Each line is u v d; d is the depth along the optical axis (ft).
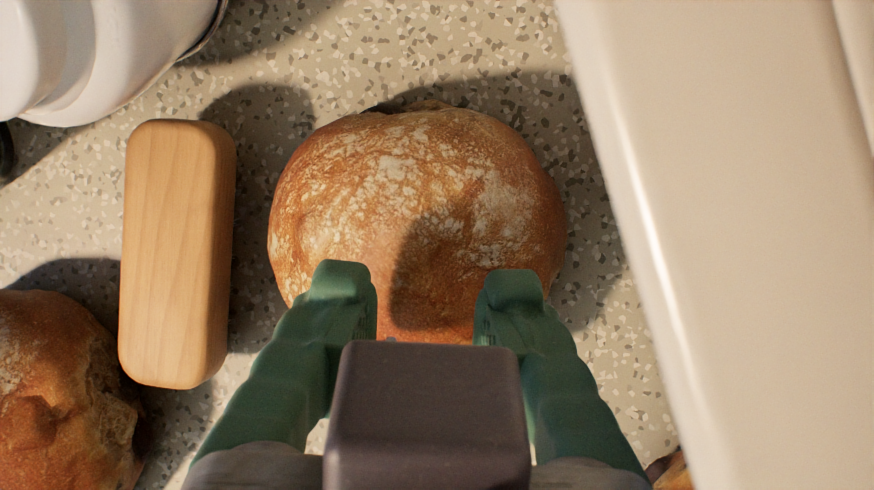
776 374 0.300
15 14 0.910
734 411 0.303
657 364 1.165
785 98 0.290
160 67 1.062
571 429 0.732
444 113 1.069
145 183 1.144
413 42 1.176
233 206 1.182
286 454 0.601
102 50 0.982
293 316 0.873
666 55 0.295
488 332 0.901
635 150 0.301
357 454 0.492
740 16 0.289
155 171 1.140
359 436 0.497
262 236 1.242
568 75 1.145
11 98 0.975
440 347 0.588
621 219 0.314
